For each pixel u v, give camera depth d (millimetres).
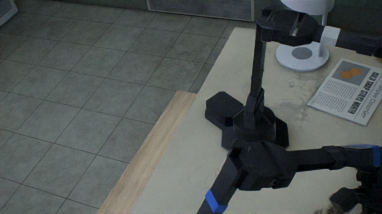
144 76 2762
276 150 794
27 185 2237
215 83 1494
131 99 2616
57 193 2171
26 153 2408
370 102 1317
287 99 1387
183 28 3103
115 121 2495
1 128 2592
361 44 887
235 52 1606
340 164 837
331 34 918
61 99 2712
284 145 1238
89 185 2179
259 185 724
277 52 1542
